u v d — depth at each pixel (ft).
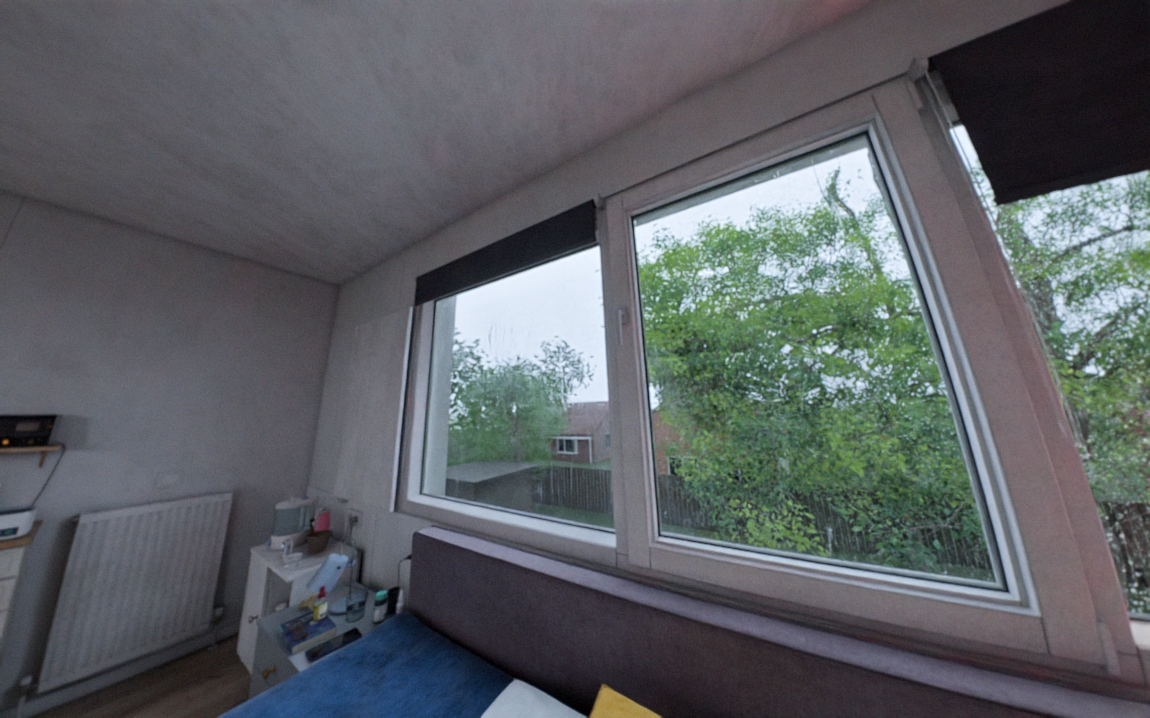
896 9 2.423
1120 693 1.336
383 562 4.776
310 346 7.295
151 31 2.559
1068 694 1.329
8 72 2.753
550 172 4.380
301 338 7.165
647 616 2.258
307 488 6.797
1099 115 1.667
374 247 6.282
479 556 3.255
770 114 2.851
